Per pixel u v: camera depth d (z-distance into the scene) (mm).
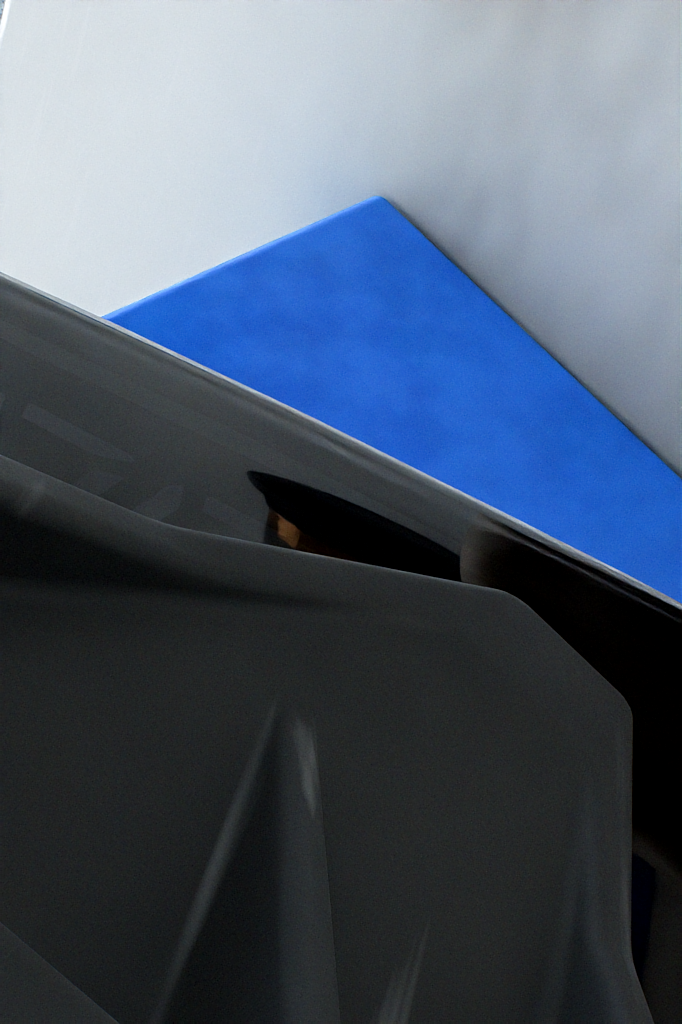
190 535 133
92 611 126
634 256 423
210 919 117
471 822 140
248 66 466
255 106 469
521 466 420
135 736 123
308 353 420
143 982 113
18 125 516
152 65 483
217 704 129
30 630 122
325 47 452
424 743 141
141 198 500
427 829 136
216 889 119
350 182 460
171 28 476
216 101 475
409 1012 126
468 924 134
